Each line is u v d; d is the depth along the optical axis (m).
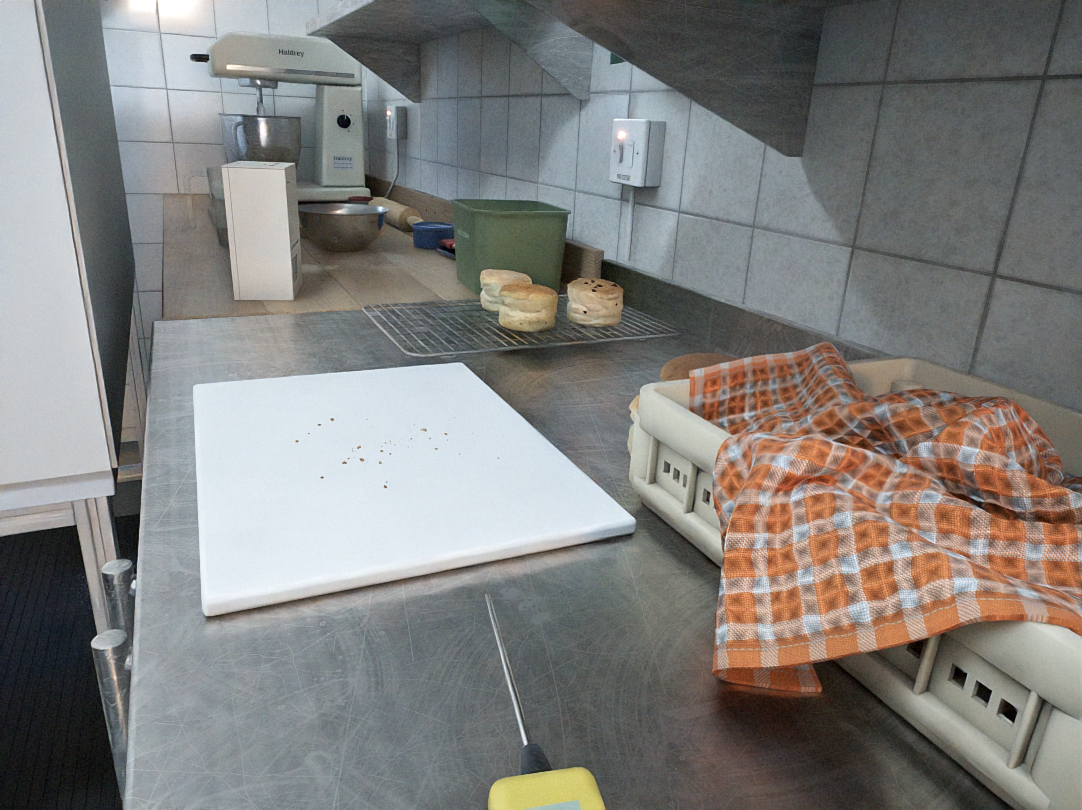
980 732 0.308
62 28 0.847
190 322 0.933
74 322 0.784
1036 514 0.357
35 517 0.852
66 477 0.836
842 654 0.319
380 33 1.721
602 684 0.359
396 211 1.777
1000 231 0.612
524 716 0.322
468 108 1.653
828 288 0.782
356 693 0.345
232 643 0.374
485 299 0.977
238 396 0.665
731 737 0.331
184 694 0.340
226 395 0.666
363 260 1.396
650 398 0.494
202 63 2.246
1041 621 0.276
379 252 1.487
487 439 0.600
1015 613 0.279
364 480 0.522
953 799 0.305
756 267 0.877
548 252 1.144
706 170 0.940
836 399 0.497
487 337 0.932
